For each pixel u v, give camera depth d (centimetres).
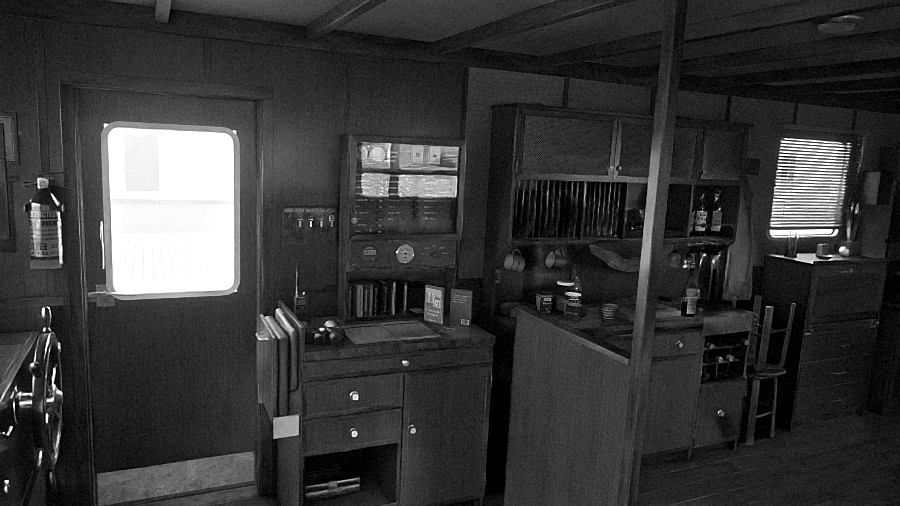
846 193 463.2
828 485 358.3
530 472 283.8
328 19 253.6
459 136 333.0
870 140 470.7
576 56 312.1
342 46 298.6
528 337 282.7
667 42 202.6
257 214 304.0
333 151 306.9
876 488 357.5
